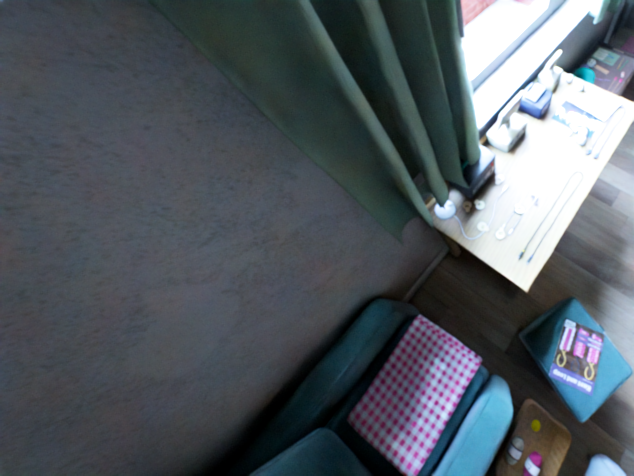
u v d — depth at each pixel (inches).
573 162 47.26
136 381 21.01
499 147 47.68
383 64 17.86
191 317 22.00
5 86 10.59
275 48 14.88
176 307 20.57
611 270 68.78
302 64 15.52
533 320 63.69
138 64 13.01
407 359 44.29
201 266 20.52
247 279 24.54
